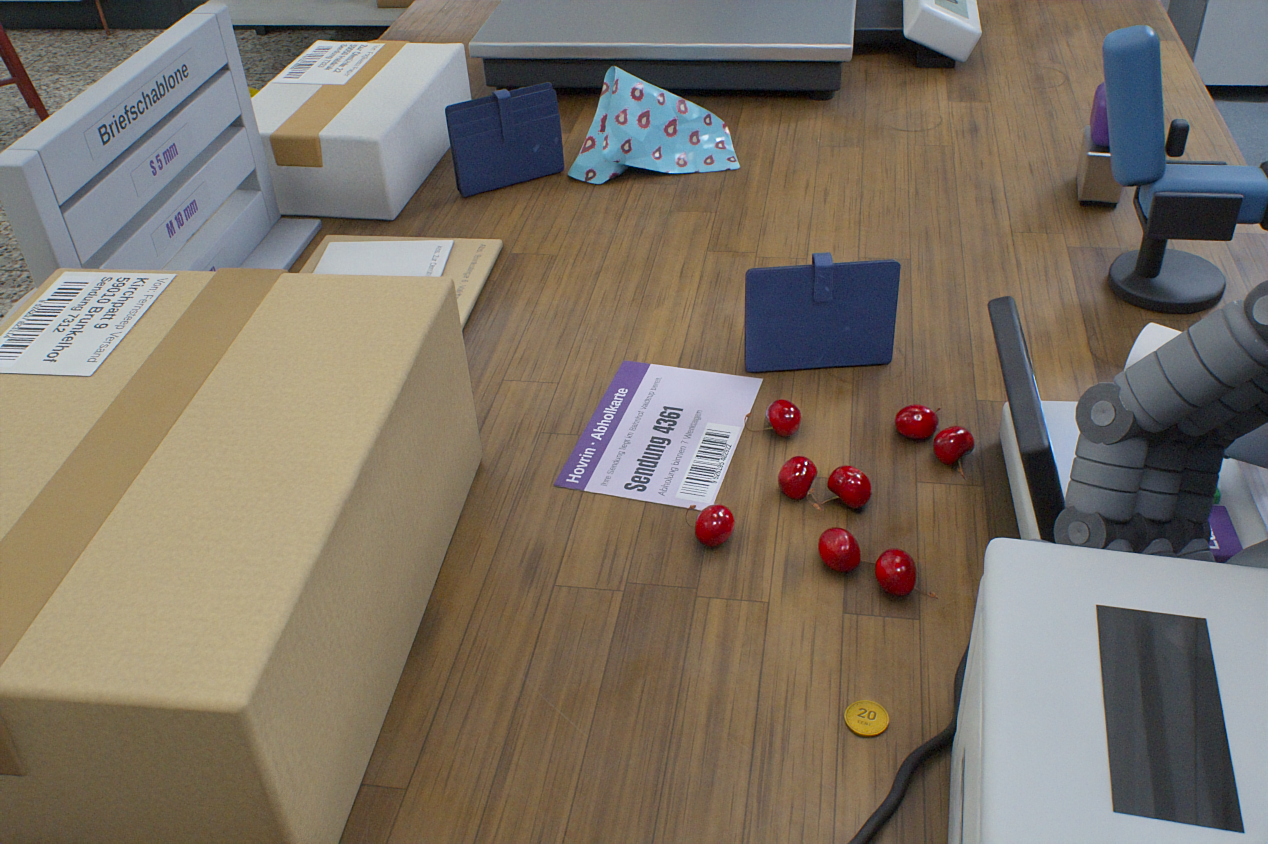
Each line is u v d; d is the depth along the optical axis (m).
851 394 0.843
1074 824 0.394
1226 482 0.700
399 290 0.713
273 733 0.497
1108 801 0.400
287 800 0.512
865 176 1.111
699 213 1.071
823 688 0.636
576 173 1.131
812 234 1.029
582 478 0.784
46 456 0.602
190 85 0.928
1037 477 0.621
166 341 0.681
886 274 0.821
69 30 4.260
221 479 0.579
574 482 0.781
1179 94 1.220
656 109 1.138
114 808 0.515
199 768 0.492
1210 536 0.592
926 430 0.785
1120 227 1.010
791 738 0.611
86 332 0.693
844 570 0.695
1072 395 0.828
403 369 0.647
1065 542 0.544
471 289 0.971
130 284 0.736
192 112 0.933
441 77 1.170
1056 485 0.624
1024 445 0.615
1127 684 0.438
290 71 1.183
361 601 0.591
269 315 0.699
